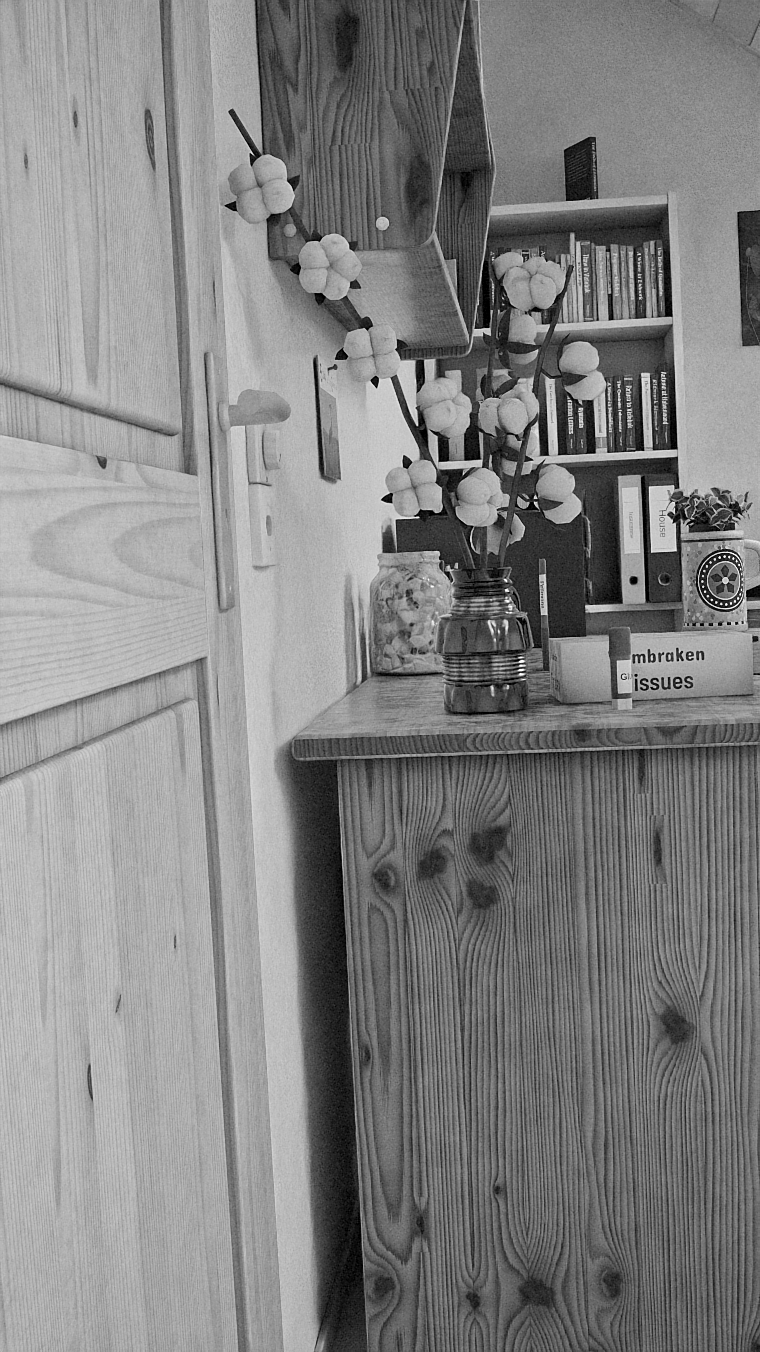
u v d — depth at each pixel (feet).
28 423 2.602
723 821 5.039
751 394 12.911
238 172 4.568
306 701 5.946
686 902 5.075
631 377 12.122
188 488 3.641
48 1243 2.447
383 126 5.365
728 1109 5.119
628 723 4.971
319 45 5.365
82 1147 2.647
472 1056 5.202
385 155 5.373
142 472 3.218
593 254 12.083
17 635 2.406
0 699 2.318
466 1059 5.206
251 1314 3.957
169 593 3.413
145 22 3.418
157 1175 3.132
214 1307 3.585
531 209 12.057
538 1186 5.216
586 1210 5.204
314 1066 5.773
